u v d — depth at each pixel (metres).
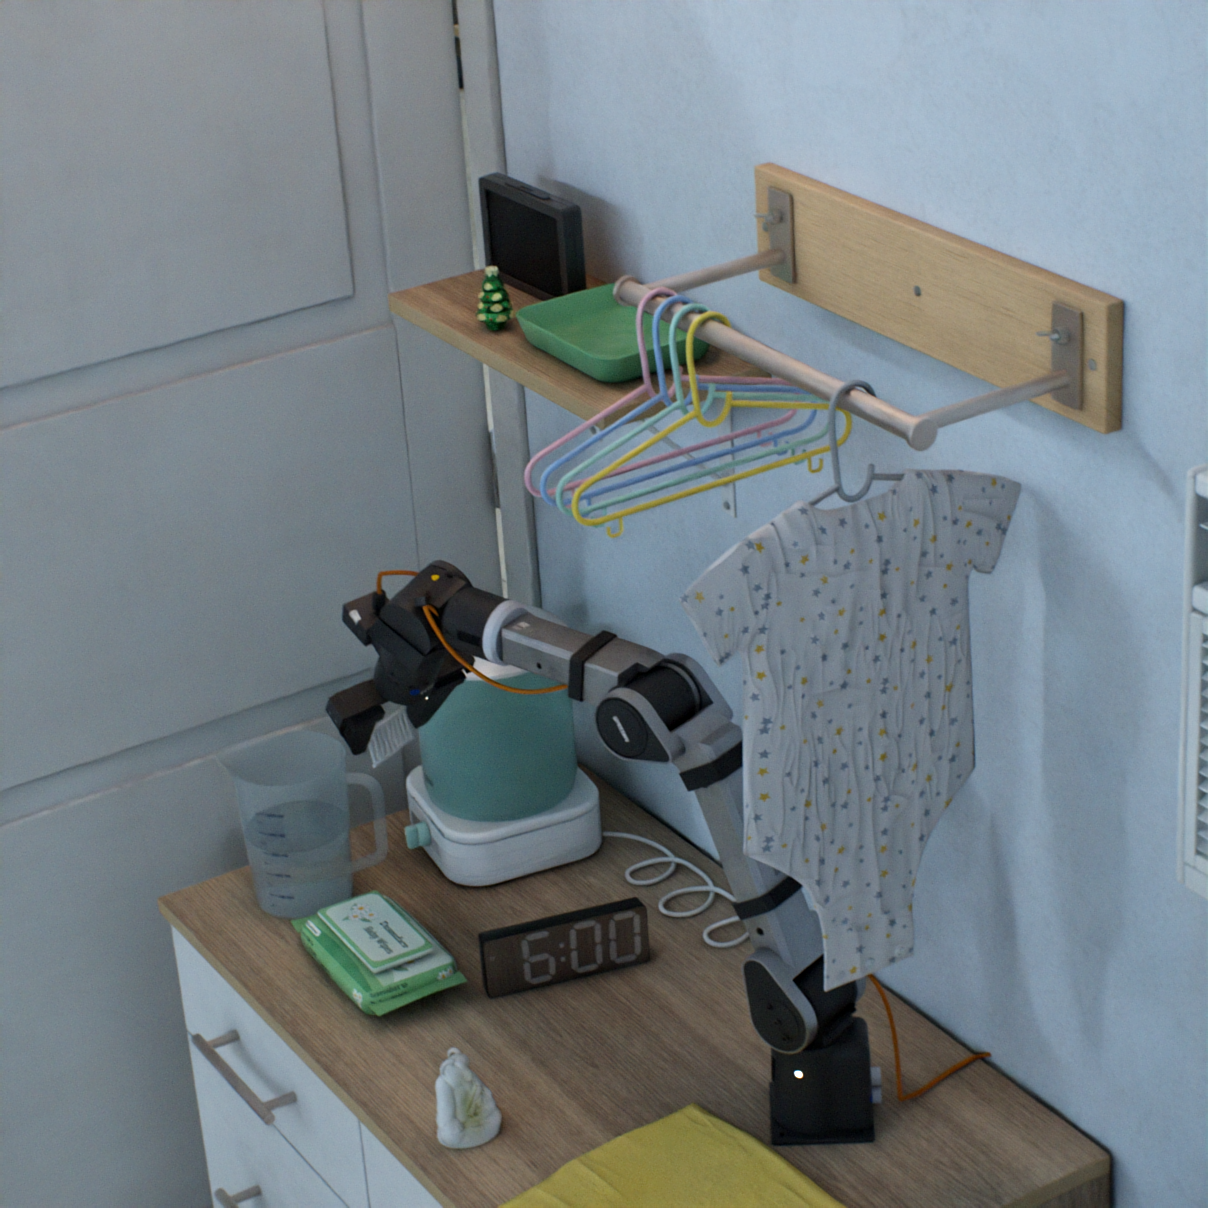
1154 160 2.082
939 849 2.592
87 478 2.884
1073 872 2.422
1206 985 2.307
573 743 2.952
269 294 2.924
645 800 3.066
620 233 2.773
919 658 2.317
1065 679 2.354
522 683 3.218
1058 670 2.359
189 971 2.966
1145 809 2.311
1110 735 2.323
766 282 2.540
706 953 2.797
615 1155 2.511
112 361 2.862
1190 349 2.106
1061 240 2.199
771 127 2.497
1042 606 2.353
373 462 3.057
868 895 2.383
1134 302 2.146
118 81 2.759
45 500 2.867
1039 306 2.216
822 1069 2.495
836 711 2.287
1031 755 2.427
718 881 2.914
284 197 2.895
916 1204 2.432
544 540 3.098
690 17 2.558
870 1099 2.514
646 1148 2.516
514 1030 2.701
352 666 3.132
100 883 3.057
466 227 3.018
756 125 2.516
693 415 2.369
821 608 2.233
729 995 2.730
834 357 2.514
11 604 2.887
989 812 2.506
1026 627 2.381
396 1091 2.626
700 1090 2.597
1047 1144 2.494
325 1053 2.688
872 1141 2.512
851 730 2.304
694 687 2.479
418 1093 2.621
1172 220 2.084
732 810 2.437
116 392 2.876
